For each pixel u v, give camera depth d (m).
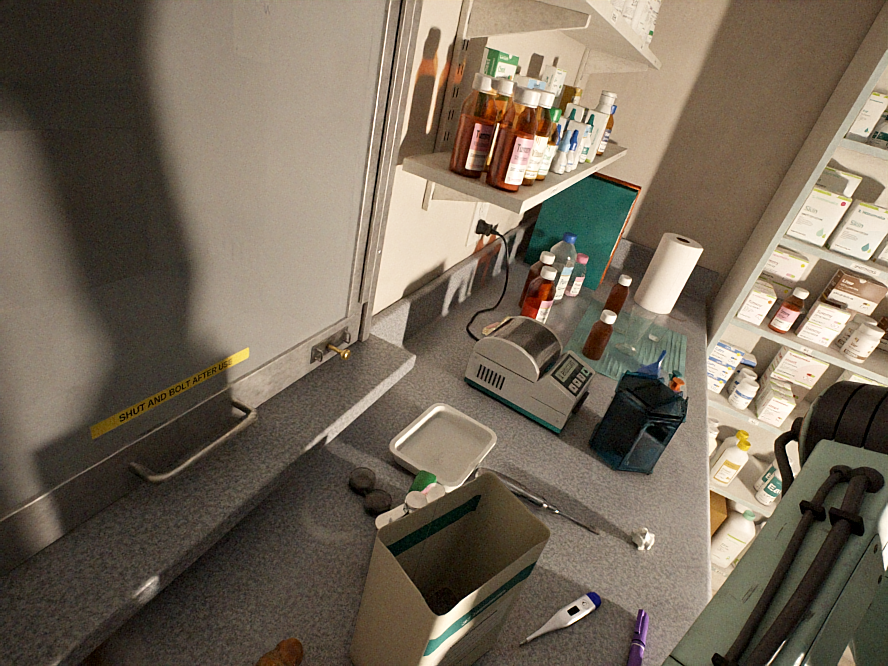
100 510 0.438
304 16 0.566
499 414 0.857
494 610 0.437
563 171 0.869
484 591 0.379
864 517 0.217
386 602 0.394
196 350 0.654
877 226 1.176
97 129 1.750
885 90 1.257
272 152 0.662
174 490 0.474
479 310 1.176
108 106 1.731
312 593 0.521
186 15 1.576
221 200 1.837
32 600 0.369
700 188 1.529
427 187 0.815
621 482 0.786
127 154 1.880
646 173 1.574
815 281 1.489
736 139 1.441
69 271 1.865
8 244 1.649
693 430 0.964
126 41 1.718
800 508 0.229
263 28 1.476
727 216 1.530
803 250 1.224
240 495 0.487
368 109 0.564
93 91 1.670
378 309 0.848
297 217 0.689
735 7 1.324
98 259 1.947
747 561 0.224
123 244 2.015
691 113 1.460
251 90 1.589
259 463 0.525
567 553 0.644
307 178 0.655
